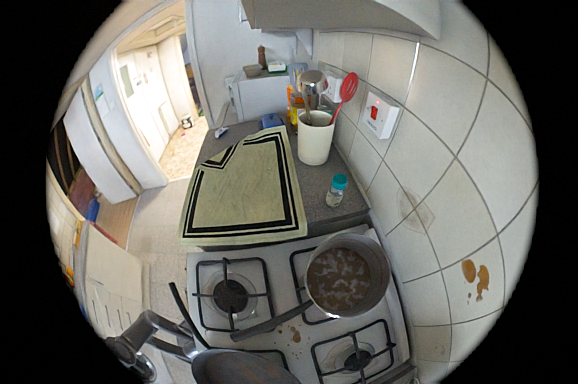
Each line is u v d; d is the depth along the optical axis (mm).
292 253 399
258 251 417
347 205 451
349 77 364
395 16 87
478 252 87
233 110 810
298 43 792
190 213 431
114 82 492
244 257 404
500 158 54
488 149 76
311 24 346
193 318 261
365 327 248
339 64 432
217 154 592
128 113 858
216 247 454
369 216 465
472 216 115
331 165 558
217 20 606
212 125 1300
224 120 928
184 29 1273
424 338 124
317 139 467
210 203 456
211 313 285
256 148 622
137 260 809
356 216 465
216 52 824
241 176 527
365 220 492
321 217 429
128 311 364
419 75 169
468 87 79
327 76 475
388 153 331
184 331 400
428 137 201
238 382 116
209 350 160
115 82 505
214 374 120
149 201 1503
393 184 329
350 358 184
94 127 607
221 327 261
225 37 748
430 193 216
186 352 350
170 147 2241
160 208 1448
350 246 359
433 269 189
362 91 367
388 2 61
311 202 461
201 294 288
